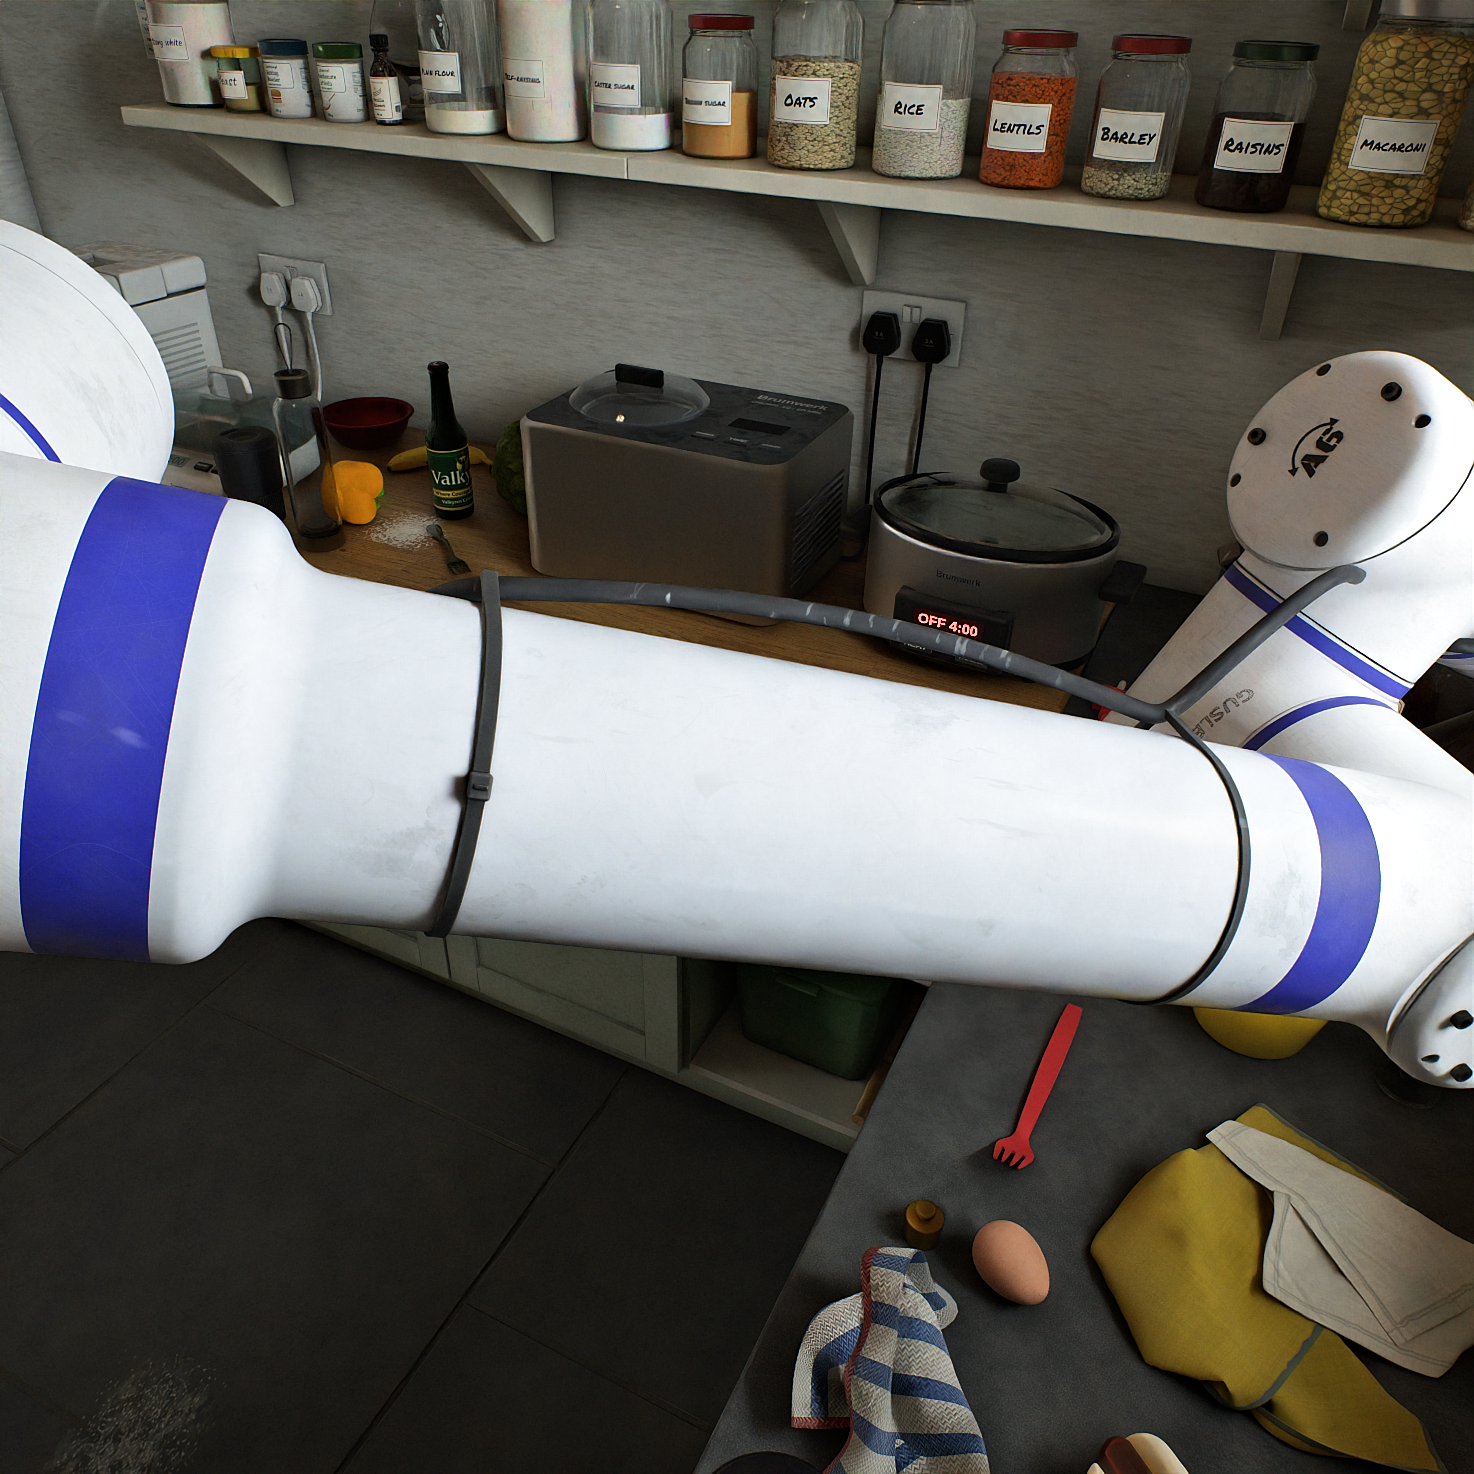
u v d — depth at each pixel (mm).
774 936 346
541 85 1452
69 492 281
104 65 2031
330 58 1569
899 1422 682
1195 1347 724
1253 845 388
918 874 346
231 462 1677
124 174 2134
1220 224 1167
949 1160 861
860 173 1348
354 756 292
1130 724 585
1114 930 374
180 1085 2007
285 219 2022
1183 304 1464
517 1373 1616
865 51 1482
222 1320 1669
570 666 322
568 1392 1596
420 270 1950
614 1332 1667
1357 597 514
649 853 320
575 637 333
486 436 2063
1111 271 1482
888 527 1400
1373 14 1245
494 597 336
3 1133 1920
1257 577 547
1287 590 531
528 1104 1990
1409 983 417
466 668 308
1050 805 362
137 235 2195
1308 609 527
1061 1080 924
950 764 354
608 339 1856
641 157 1414
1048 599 1343
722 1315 1691
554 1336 1660
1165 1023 975
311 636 296
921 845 345
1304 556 499
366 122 1625
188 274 1941
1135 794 377
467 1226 1799
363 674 297
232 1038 2094
